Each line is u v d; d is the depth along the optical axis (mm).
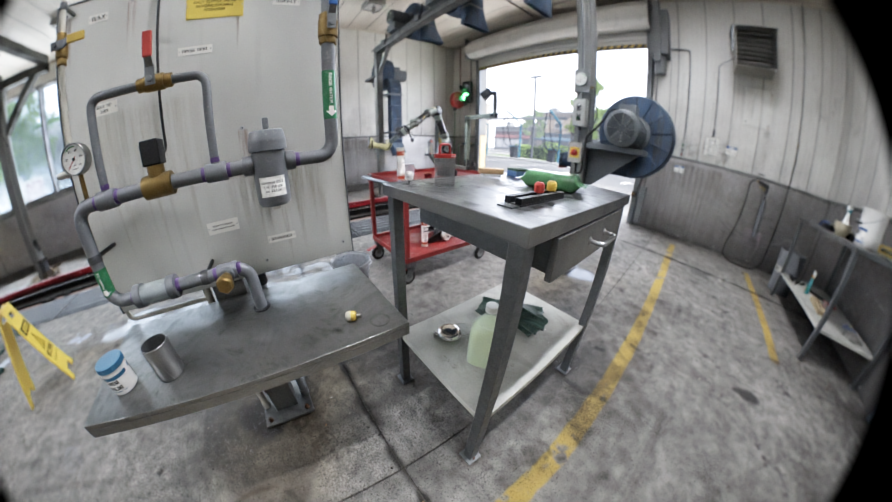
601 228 578
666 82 2299
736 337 981
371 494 627
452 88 5993
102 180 288
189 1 313
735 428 518
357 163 5374
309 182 681
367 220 3442
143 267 464
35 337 493
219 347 459
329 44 468
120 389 277
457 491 637
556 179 643
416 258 1806
